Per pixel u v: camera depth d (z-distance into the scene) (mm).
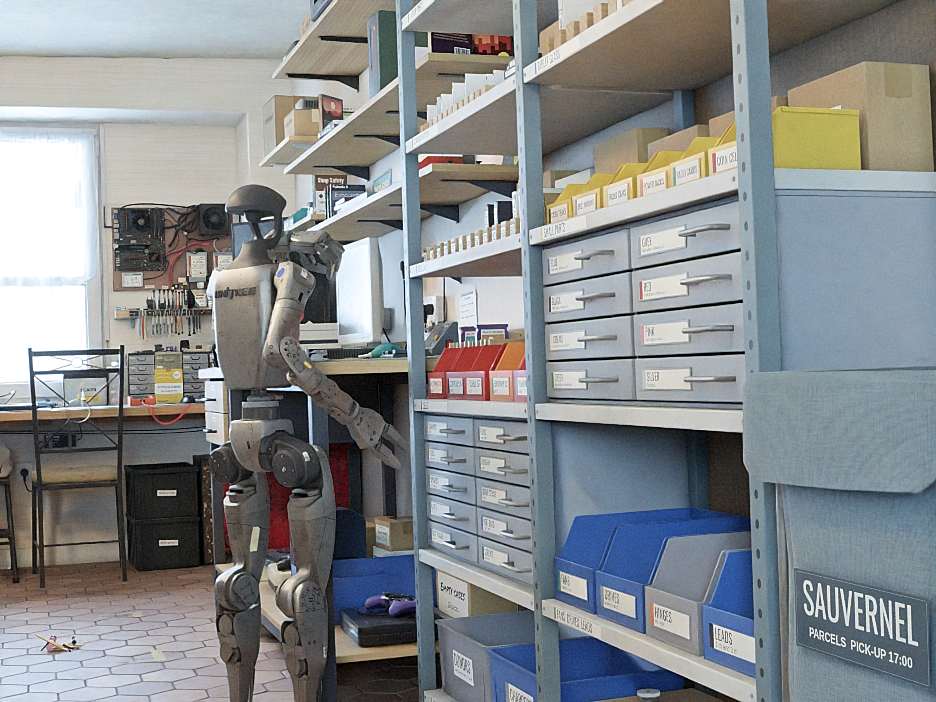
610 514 2443
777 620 1673
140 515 5928
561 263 2325
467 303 3922
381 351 3864
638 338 2048
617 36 2096
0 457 5843
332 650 3185
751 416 1556
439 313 4111
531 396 2423
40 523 5573
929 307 1804
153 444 6391
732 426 1744
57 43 5741
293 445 3009
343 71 4990
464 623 3156
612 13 2058
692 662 1865
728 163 1782
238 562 3190
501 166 3339
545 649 2408
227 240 6519
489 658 2782
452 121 2822
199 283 6401
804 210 1744
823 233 1752
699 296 1860
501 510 2655
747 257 1692
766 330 1679
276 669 3865
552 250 2367
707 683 1825
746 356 1702
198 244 6459
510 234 2630
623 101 2621
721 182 1754
